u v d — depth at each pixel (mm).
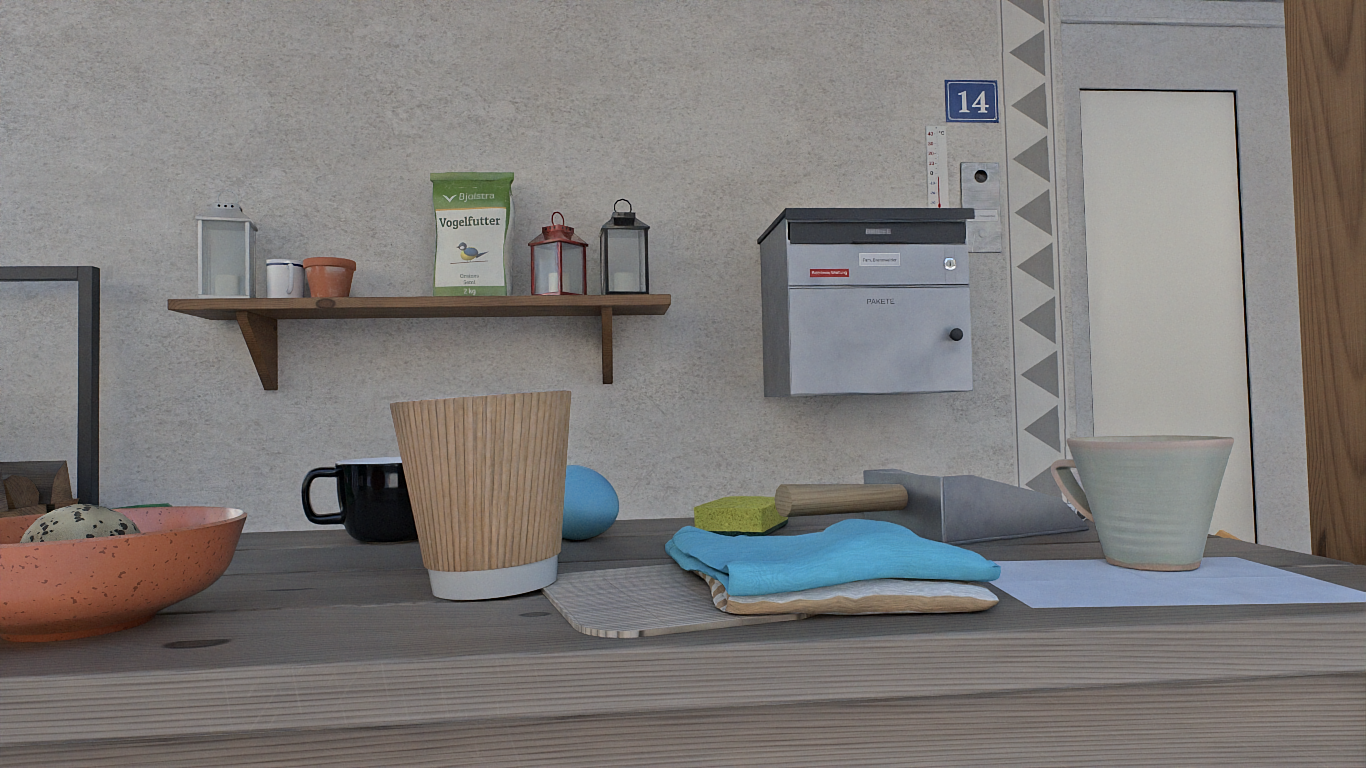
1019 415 2143
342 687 352
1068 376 2161
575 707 361
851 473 2099
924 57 2160
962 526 615
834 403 2102
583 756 390
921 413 2121
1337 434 632
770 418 2086
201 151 1987
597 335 2055
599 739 391
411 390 2009
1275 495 2637
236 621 429
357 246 2011
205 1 2002
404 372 2009
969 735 407
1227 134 2685
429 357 2016
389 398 2004
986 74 2173
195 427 1961
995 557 560
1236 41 2688
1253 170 2675
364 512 663
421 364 2014
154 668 350
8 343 1931
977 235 2141
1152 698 416
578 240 1946
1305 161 657
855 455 2101
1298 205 664
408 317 2004
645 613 414
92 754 370
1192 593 443
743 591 391
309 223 2003
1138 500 496
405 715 354
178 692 346
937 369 1814
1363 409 610
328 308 1808
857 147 2134
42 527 410
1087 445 513
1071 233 2611
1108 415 2611
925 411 2122
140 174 1972
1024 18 2188
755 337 2090
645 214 2078
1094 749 412
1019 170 2170
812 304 1795
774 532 696
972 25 2175
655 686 364
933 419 2123
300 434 1982
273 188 1999
